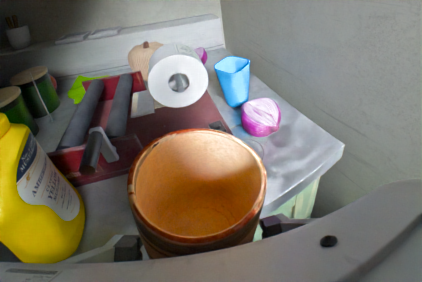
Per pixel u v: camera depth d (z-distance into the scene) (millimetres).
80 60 399
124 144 167
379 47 220
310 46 340
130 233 95
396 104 198
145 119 276
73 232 72
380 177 207
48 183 80
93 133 131
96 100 244
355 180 252
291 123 295
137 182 57
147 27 559
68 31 442
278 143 250
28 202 54
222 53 625
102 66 440
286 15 392
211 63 551
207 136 103
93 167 98
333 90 299
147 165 71
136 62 385
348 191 266
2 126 65
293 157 220
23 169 64
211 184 101
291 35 386
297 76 386
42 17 384
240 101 339
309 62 348
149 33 526
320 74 324
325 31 304
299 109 393
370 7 228
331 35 294
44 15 388
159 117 287
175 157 92
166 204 78
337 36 283
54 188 83
